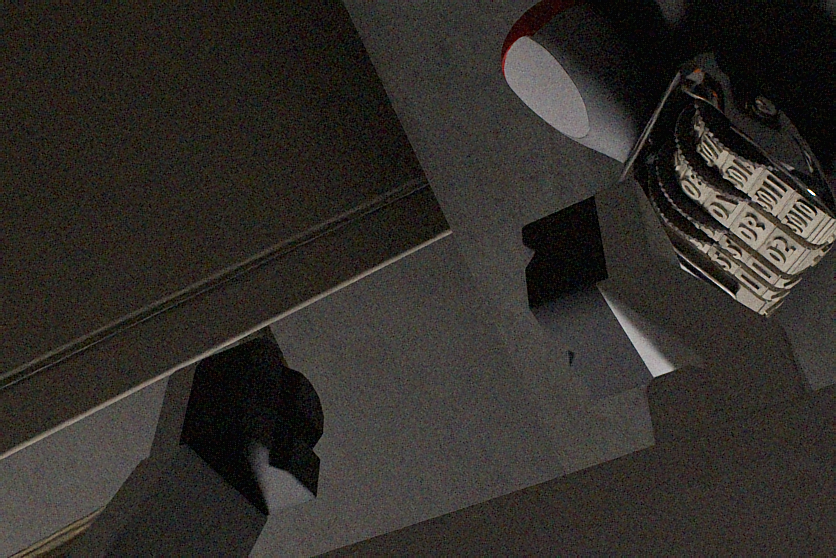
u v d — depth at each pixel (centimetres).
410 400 98.9
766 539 7.4
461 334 101.8
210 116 33.4
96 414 87.9
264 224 33.7
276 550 92.4
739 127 18.0
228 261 33.1
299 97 34.6
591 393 12.8
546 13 21.6
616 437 29.6
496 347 103.1
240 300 33.3
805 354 21.9
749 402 9.2
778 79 18.8
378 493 96.7
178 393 14.4
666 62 21.7
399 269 100.1
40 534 85.1
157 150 32.6
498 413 102.3
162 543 13.3
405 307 99.9
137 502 13.1
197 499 13.7
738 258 19.7
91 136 31.9
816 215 17.9
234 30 34.0
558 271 12.0
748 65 18.9
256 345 14.4
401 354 99.2
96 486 87.2
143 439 89.2
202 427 13.6
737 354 9.7
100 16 32.4
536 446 103.5
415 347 99.8
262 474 14.0
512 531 8.7
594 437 30.6
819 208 17.8
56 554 32.9
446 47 28.4
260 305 33.5
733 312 10.1
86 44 32.1
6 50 31.2
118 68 32.4
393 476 97.4
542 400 32.3
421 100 30.7
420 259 101.1
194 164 33.0
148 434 89.4
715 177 18.9
